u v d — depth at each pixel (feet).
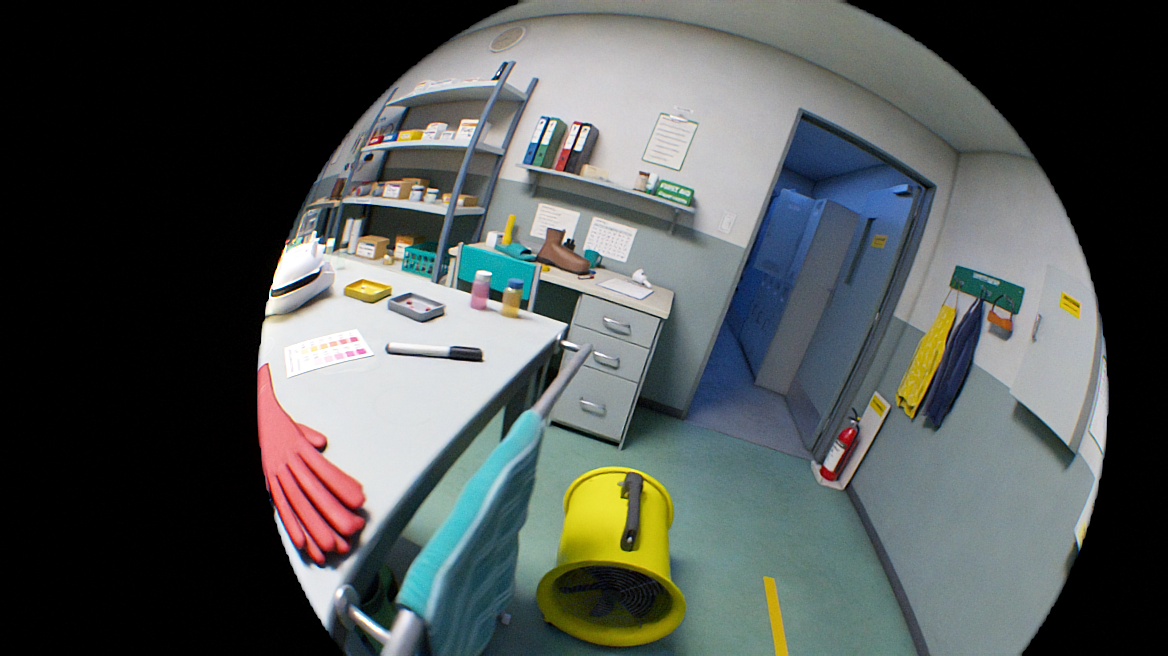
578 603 3.321
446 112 5.982
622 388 6.355
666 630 3.293
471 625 1.038
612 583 3.297
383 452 0.924
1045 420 3.214
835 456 8.150
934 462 5.820
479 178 6.738
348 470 0.793
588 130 5.878
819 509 7.247
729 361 13.791
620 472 4.078
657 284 7.635
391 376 1.247
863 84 5.647
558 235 6.067
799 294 11.428
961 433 5.352
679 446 7.657
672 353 8.151
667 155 6.664
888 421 7.568
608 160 6.711
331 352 1.166
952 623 3.939
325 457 0.769
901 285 7.442
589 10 4.917
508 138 6.310
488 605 1.160
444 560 0.762
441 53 4.895
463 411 1.262
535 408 1.514
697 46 5.667
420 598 0.633
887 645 4.389
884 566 6.073
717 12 4.546
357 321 1.473
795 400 11.289
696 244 7.334
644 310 5.860
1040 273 3.852
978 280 5.515
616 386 6.344
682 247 7.360
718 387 11.182
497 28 4.927
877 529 6.732
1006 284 4.727
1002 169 4.544
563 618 3.248
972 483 4.767
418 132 5.197
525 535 4.462
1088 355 2.392
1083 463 2.492
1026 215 4.054
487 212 7.036
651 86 6.090
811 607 4.864
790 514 6.806
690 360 8.200
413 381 1.284
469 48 5.127
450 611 0.752
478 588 1.055
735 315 18.426
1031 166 3.337
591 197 6.991
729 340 16.493
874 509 7.061
